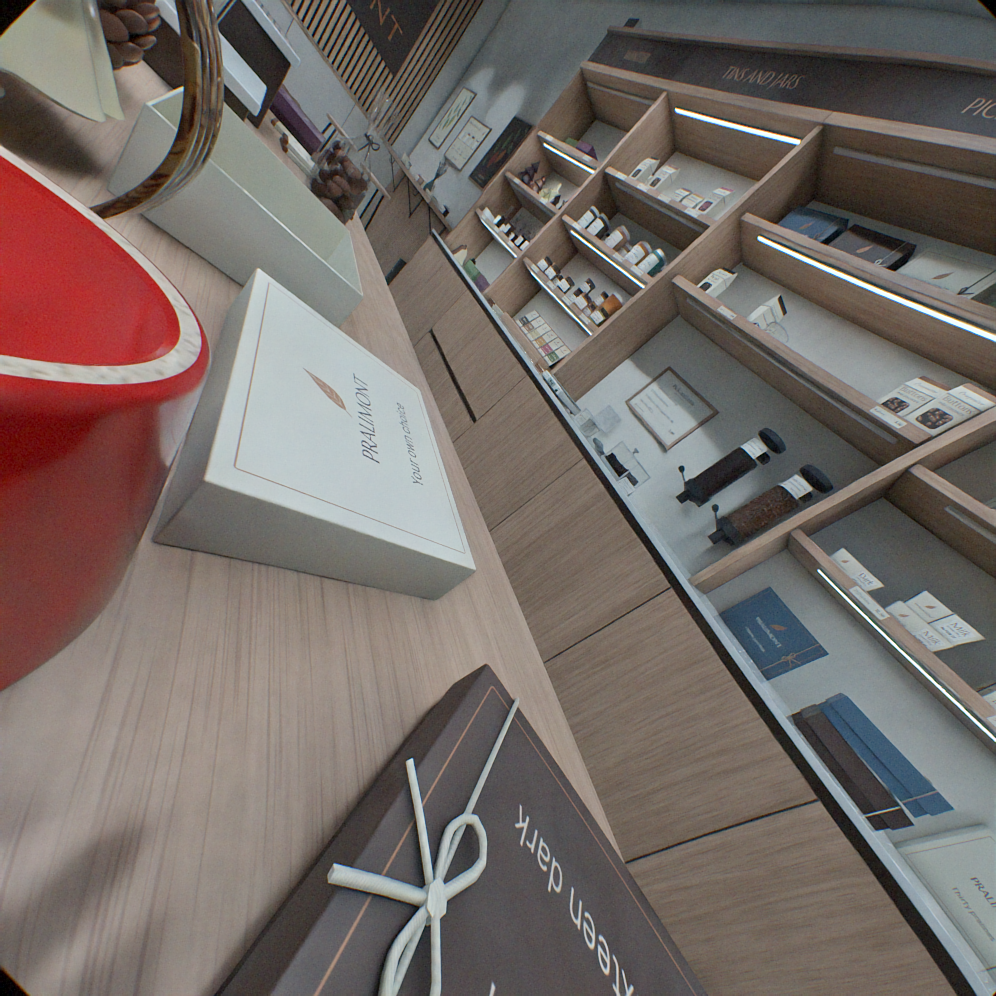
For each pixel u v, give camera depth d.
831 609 1.235
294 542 0.156
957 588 1.110
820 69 1.558
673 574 1.227
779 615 1.264
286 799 0.119
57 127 0.239
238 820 0.109
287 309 0.238
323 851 0.116
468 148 3.914
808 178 1.598
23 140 0.211
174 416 0.074
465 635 0.238
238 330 0.194
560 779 0.163
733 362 1.661
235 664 0.130
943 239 1.384
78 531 0.073
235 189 0.250
